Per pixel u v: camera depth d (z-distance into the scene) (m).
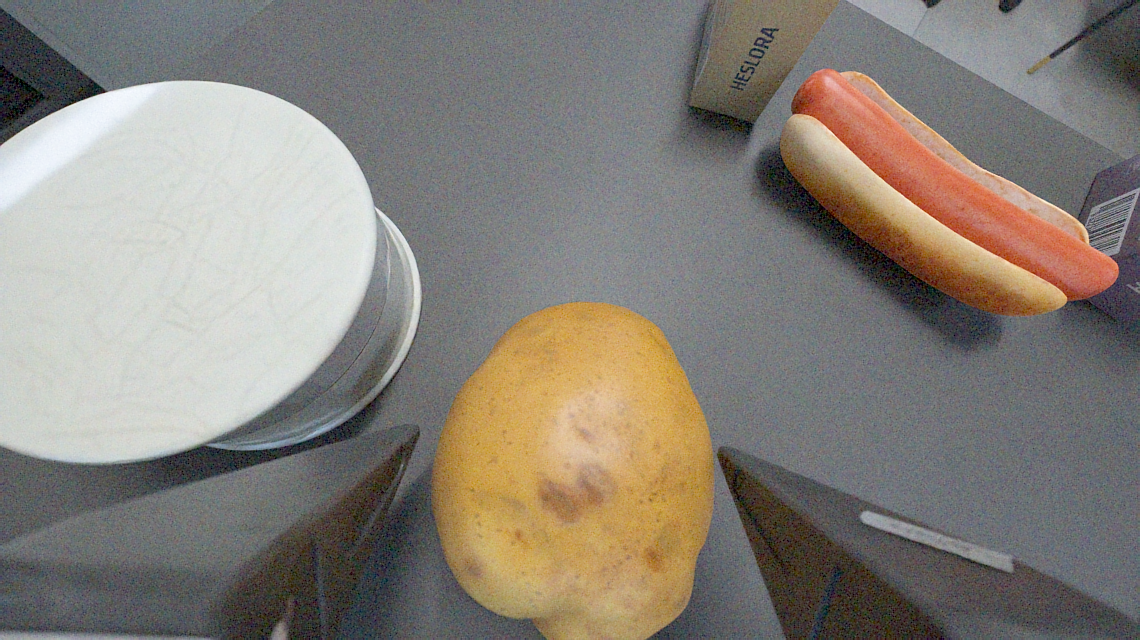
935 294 0.175
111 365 0.092
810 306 0.168
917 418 0.159
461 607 0.129
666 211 0.174
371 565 0.130
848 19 0.215
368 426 0.141
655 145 0.182
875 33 0.214
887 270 0.176
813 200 0.182
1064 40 1.423
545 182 0.172
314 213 0.106
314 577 0.057
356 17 0.187
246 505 0.054
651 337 0.098
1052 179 0.198
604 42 0.196
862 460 0.153
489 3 0.196
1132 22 1.482
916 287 0.175
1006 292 0.144
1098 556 0.151
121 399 0.090
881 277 0.175
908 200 0.150
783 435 0.153
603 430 0.080
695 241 0.171
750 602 0.137
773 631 0.135
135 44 0.533
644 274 0.165
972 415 0.162
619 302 0.161
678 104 0.190
